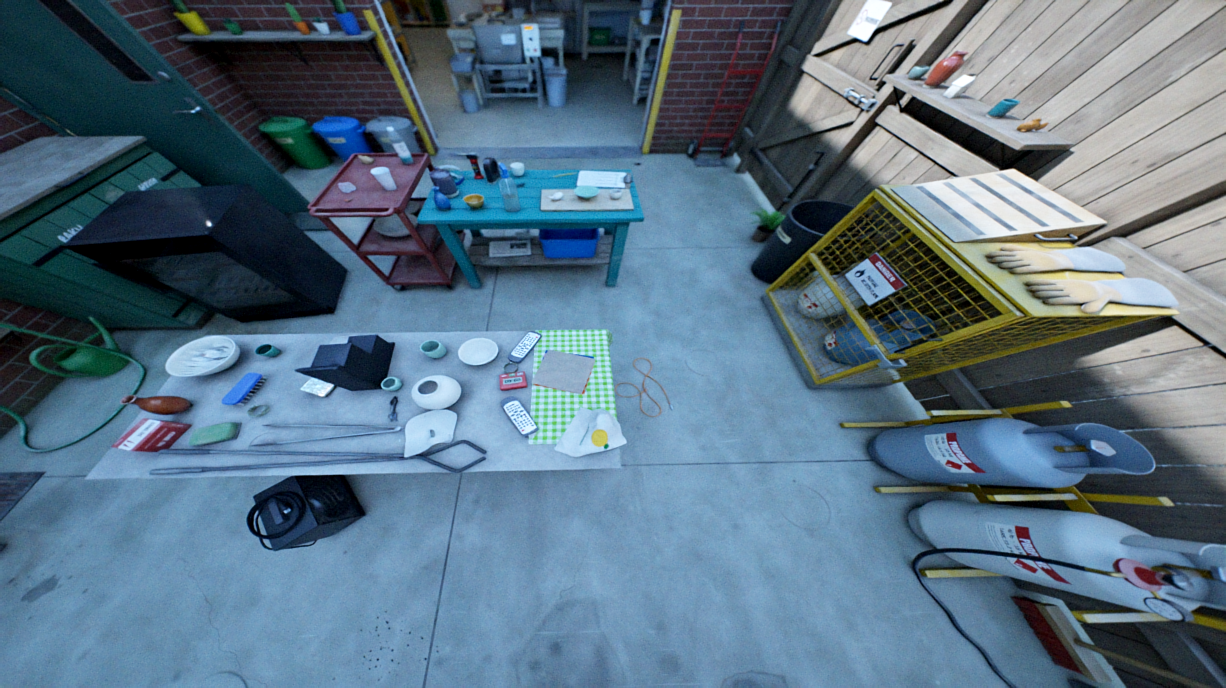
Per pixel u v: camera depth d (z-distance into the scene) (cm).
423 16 717.2
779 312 196.9
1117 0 104.4
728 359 189.8
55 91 165.6
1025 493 120.5
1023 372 128.5
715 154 351.0
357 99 294.5
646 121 328.5
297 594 124.1
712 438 161.3
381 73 275.5
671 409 170.7
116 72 158.3
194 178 216.0
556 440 89.7
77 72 158.0
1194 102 92.1
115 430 163.1
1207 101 90.5
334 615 120.4
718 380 181.3
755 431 163.5
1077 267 98.9
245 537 135.4
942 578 127.5
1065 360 117.5
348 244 171.0
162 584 125.9
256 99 292.9
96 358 174.9
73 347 170.5
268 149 308.4
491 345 105.5
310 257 197.7
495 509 141.9
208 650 114.6
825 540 135.1
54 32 143.6
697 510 141.8
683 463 153.9
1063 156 116.7
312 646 115.3
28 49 149.1
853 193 202.9
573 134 381.9
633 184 178.1
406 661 113.1
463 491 146.3
